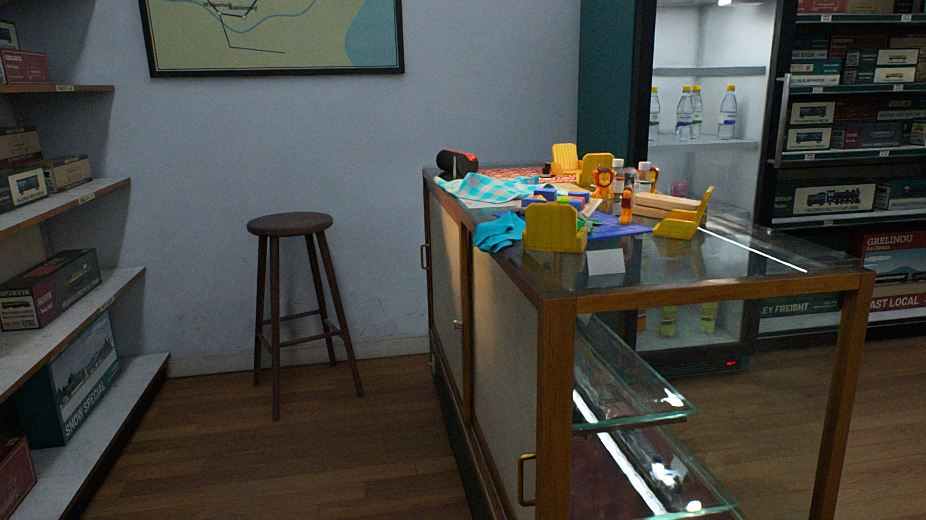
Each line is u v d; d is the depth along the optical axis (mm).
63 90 1961
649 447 1474
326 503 1890
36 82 2030
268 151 2570
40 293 1937
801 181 2843
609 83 2402
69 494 1767
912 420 2276
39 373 1929
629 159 2276
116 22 2341
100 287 2330
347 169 2650
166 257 2609
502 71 2660
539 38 2652
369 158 2655
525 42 2645
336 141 2610
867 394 2468
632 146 2245
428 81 2614
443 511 1843
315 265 2591
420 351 2930
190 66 2422
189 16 2374
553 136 2781
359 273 2785
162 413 2438
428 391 2568
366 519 1816
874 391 2491
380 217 2734
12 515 1684
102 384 2335
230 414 2418
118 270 2547
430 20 2549
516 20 2614
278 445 2202
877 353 2832
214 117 2496
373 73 2544
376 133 2632
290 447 2188
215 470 2065
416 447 2172
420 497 1908
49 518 1669
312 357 2837
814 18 2478
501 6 2587
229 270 2673
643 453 1456
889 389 2504
